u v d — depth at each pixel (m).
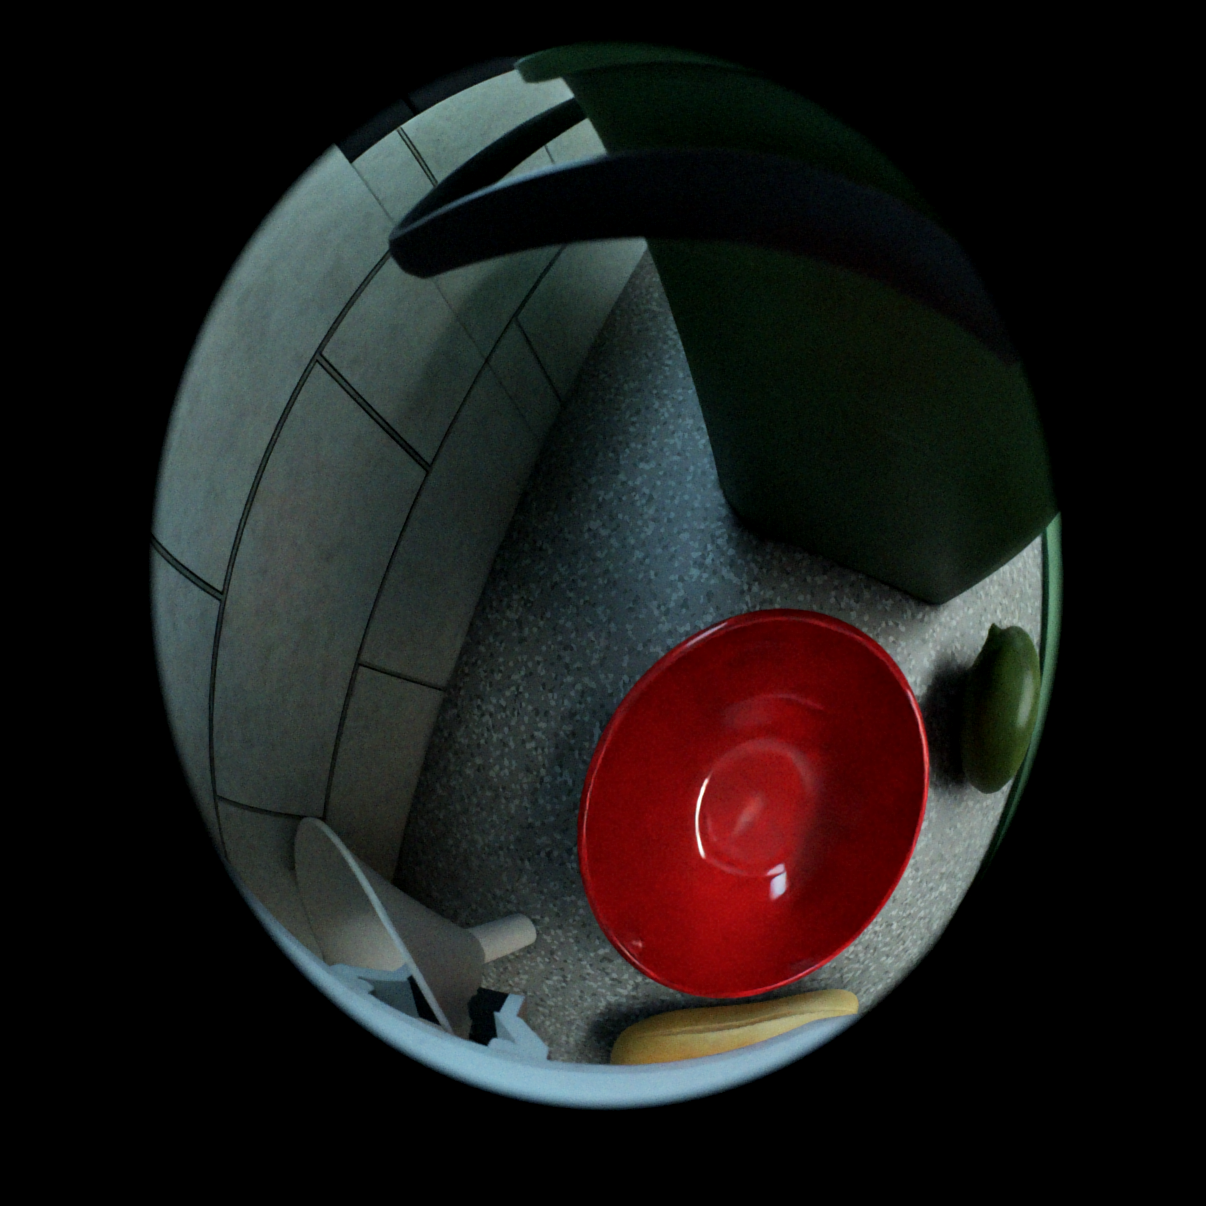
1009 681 0.081
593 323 0.241
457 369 0.159
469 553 0.202
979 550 0.089
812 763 0.142
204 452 0.061
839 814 0.127
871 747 0.120
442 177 0.104
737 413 0.114
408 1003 0.060
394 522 0.153
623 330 0.243
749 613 0.119
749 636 0.125
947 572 0.115
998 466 0.056
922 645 0.146
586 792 0.116
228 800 0.075
